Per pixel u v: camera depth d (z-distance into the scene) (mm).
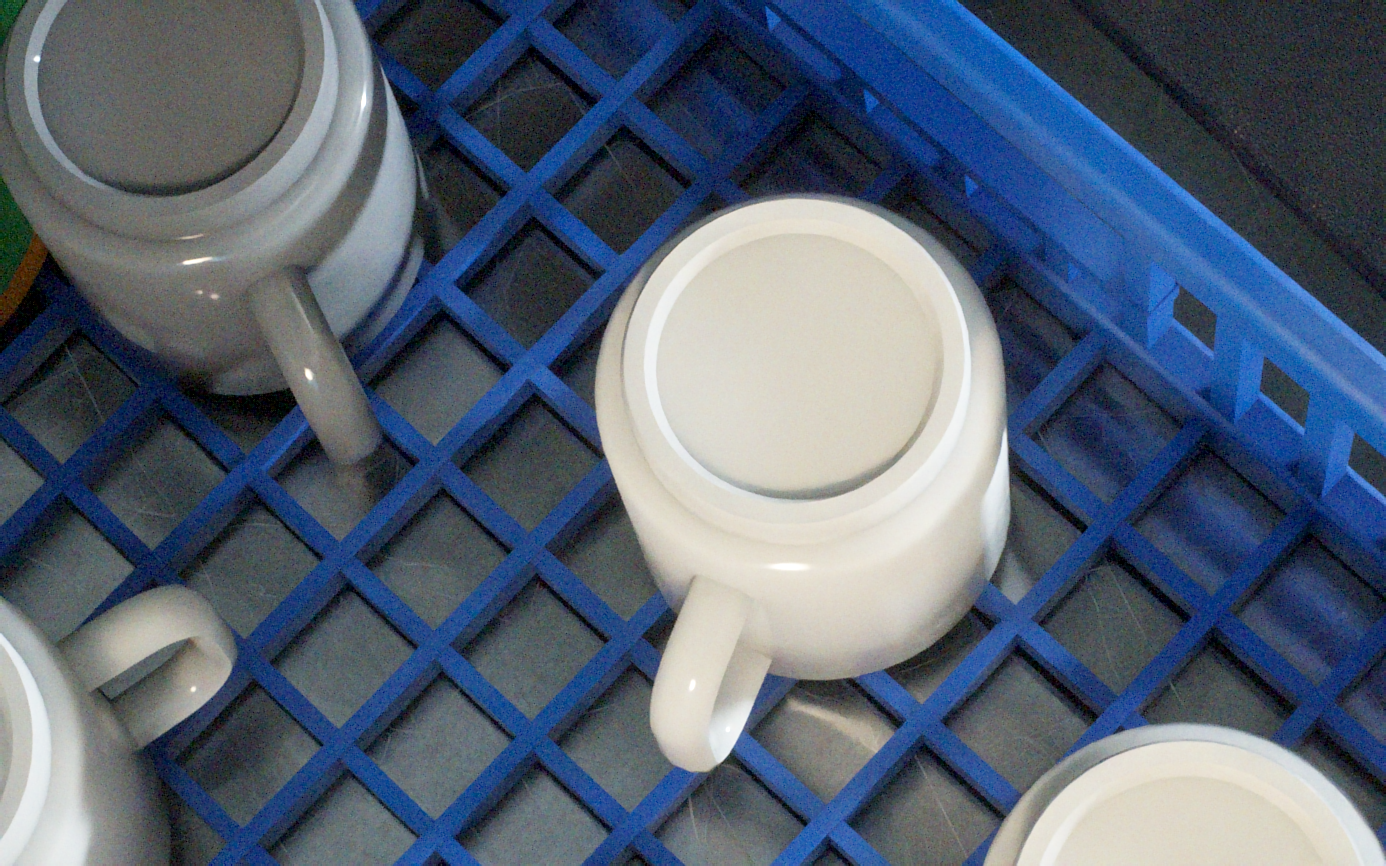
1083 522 876
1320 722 853
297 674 888
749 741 859
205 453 906
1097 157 800
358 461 863
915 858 862
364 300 874
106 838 809
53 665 795
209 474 904
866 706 873
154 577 884
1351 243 891
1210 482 881
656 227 897
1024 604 862
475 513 885
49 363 916
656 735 816
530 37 920
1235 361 825
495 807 874
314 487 901
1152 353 868
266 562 897
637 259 895
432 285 898
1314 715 849
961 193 884
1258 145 900
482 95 926
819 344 790
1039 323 896
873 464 782
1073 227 853
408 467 900
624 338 793
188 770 884
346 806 878
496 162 906
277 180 814
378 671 886
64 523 904
